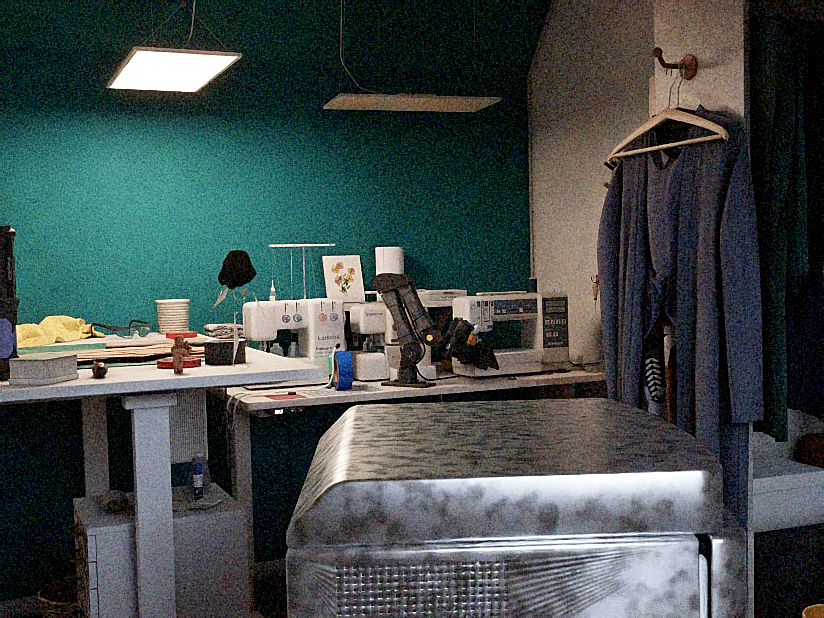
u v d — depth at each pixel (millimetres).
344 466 1450
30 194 3637
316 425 4114
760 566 2284
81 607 2651
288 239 4037
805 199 2114
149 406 2376
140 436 2377
